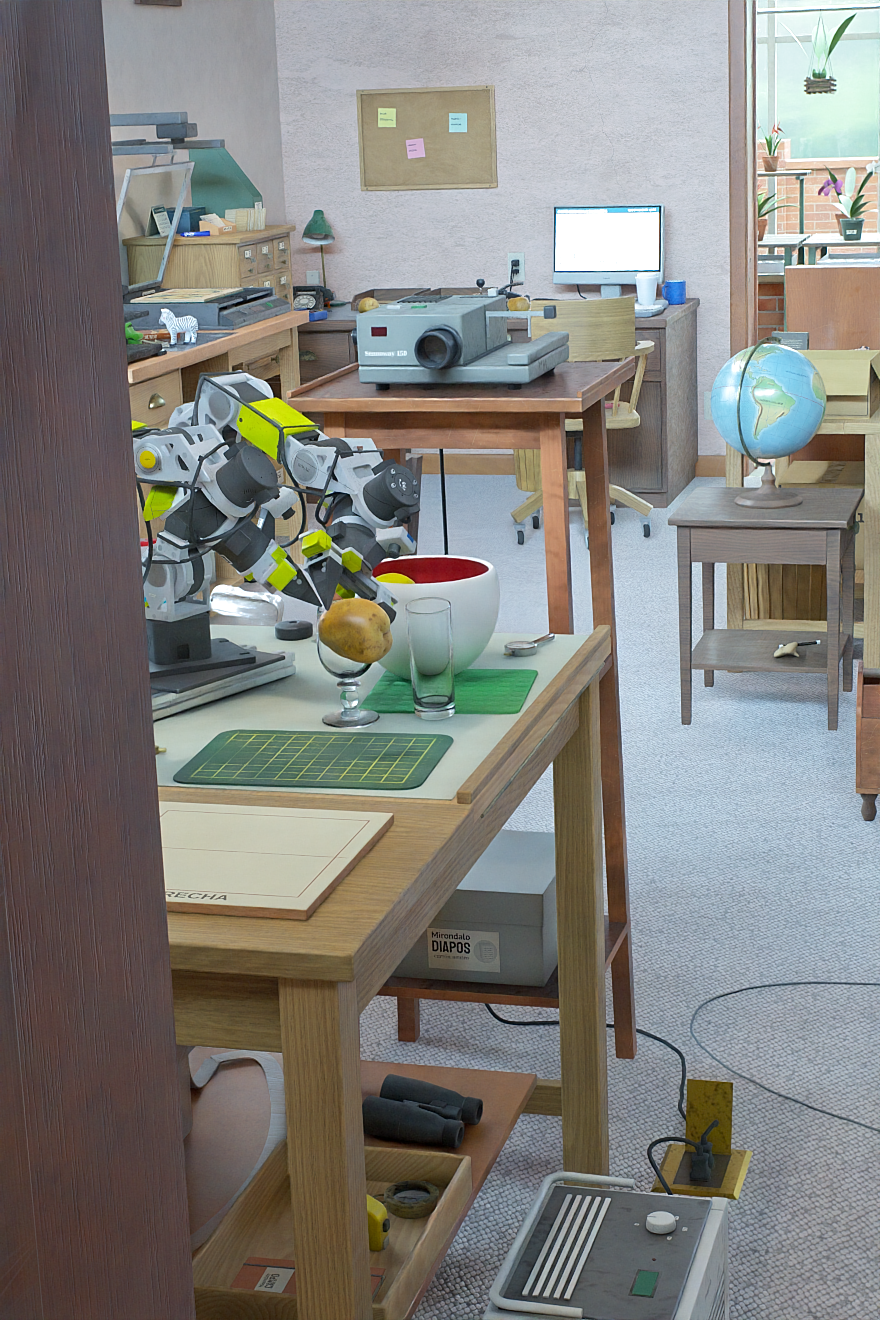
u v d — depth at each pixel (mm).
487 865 3788
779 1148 3672
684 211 9433
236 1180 3145
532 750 2841
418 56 9566
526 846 3874
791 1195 3518
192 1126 3313
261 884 2287
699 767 5678
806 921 4635
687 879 4900
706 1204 2535
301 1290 2247
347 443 2843
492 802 2647
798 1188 3539
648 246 9294
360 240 9831
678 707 6215
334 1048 2170
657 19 9270
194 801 2599
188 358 6998
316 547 2713
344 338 9161
